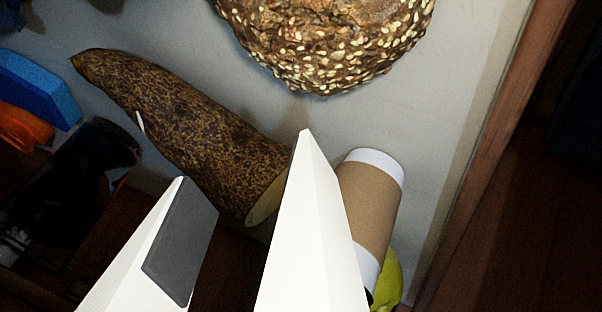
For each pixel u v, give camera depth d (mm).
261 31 225
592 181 617
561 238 576
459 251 576
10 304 579
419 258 430
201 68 343
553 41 180
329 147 350
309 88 250
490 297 543
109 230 627
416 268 450
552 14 171
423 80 255
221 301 563
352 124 315
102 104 476
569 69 597
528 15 180
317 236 81
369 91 282
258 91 334
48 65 460
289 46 213
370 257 282
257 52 240
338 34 202
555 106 652
